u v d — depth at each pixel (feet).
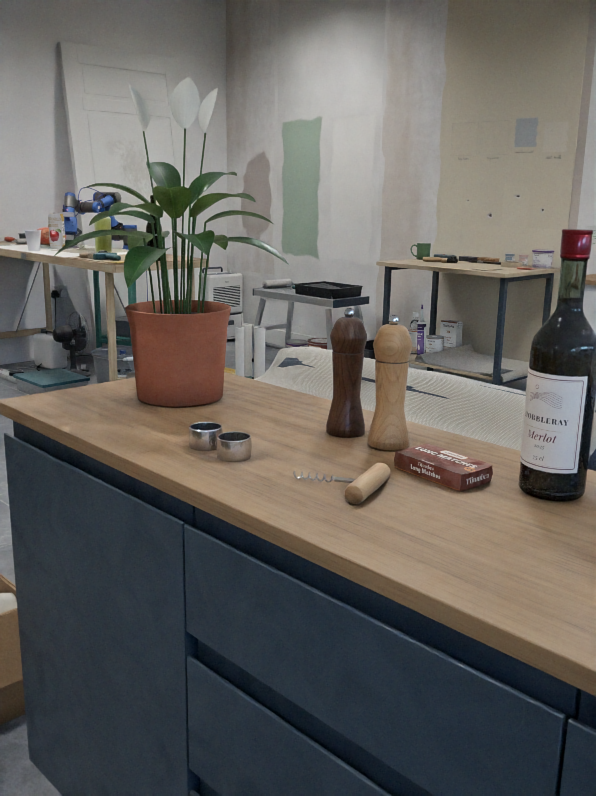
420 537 2.661
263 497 2.985
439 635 2.375
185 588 3.250
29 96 16.708
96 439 3.640
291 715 2.963
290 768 2.927
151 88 18.354
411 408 4.752
